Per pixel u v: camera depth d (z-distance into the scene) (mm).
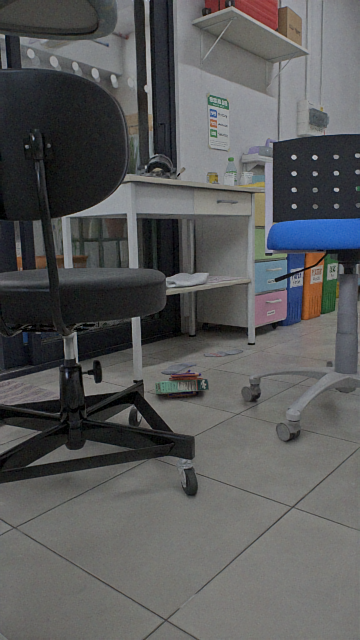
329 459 1281
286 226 1322
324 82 4089
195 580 845
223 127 3092
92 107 912
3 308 1045
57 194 937
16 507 1088
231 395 1807
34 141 884
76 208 953
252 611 772
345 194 1770
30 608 789
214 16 2697
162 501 1098
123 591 823
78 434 1241
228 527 995
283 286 2949
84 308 1037
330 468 1233
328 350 2456
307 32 3773
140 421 1542
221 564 884
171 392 1765
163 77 2708
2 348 2175
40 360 2266
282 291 2946
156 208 1974
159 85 2691
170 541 954
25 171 920
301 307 3222
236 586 828
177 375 1809
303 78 3817
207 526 1000
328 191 1779
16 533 991
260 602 791
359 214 1755
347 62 4391
